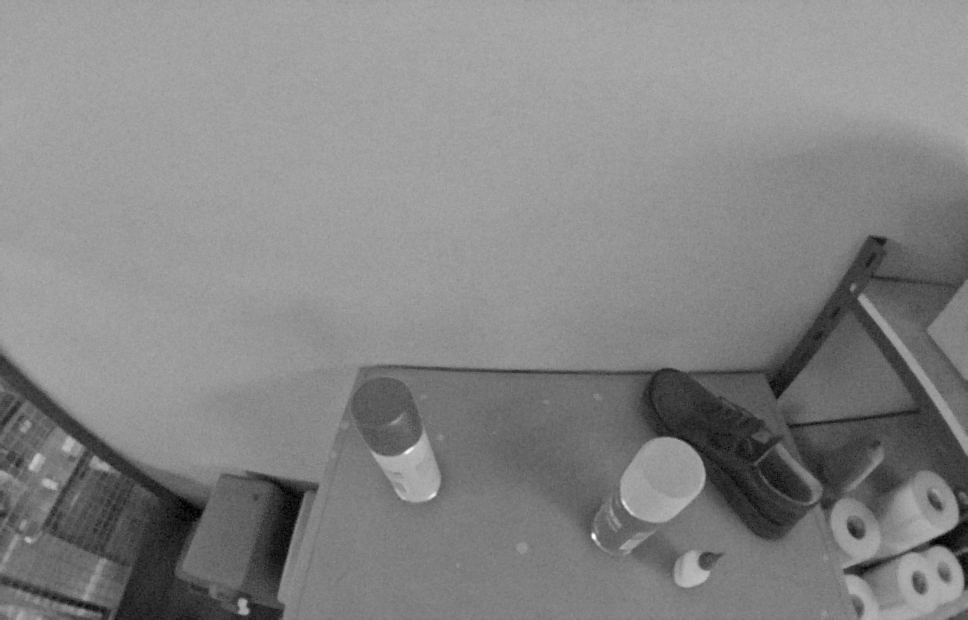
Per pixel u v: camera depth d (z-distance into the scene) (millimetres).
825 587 337
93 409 947
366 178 397
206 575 821
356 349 606
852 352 574
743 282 476
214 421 860
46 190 377
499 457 503
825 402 693
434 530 427
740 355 584
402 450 351
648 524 309
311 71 312
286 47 294
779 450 411
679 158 366
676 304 511
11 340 699
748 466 400
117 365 715
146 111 321
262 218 432
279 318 562
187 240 455
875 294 407
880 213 378
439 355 606
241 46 288
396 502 452
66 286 526
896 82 266
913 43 234
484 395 578
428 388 587
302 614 340
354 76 319
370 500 452
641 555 400
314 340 595
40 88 272
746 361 595
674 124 341
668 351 581
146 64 284
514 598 369
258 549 933
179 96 315
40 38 231
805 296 487
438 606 361
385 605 358
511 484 474
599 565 394
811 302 494
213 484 1315
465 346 588
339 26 284
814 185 367
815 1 235
